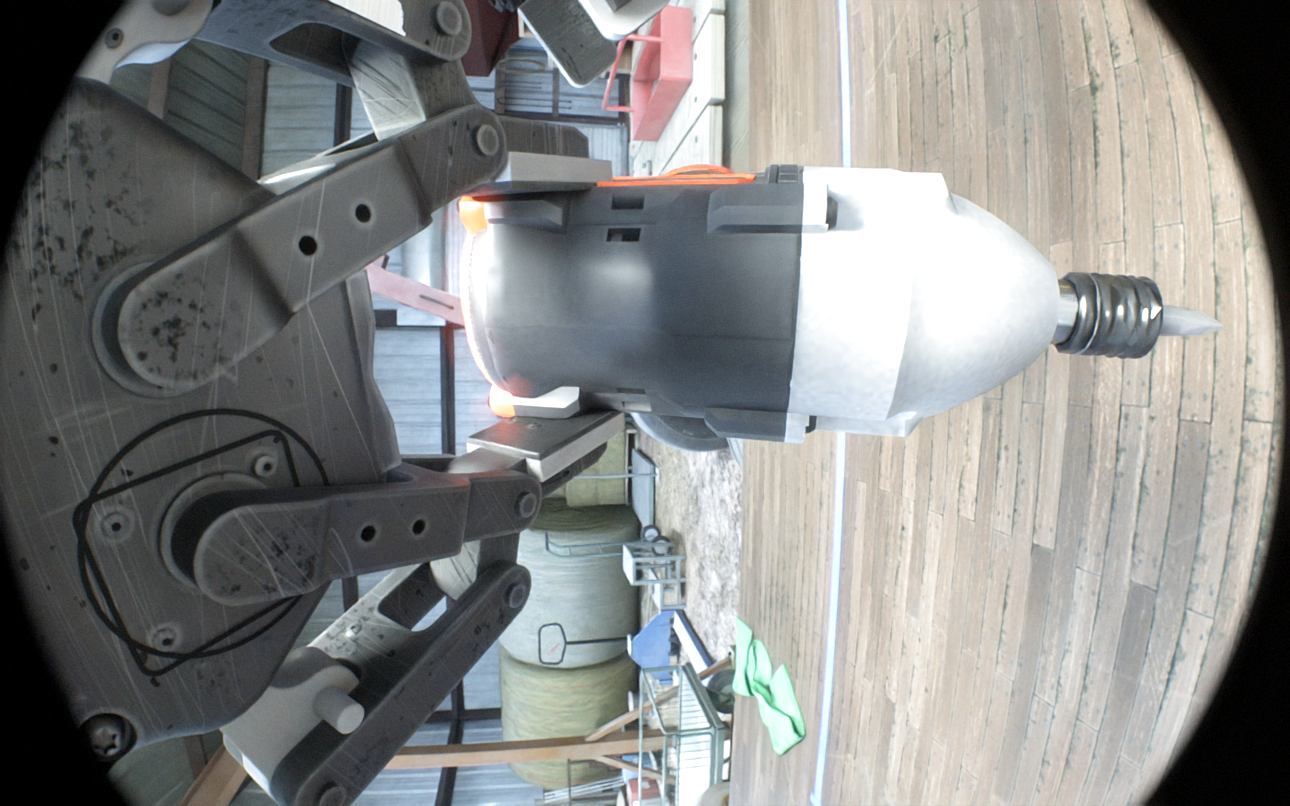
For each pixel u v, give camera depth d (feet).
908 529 1.658
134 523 0.185
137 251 0.176
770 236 0.348
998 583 1.299
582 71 0.693
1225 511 0.775
